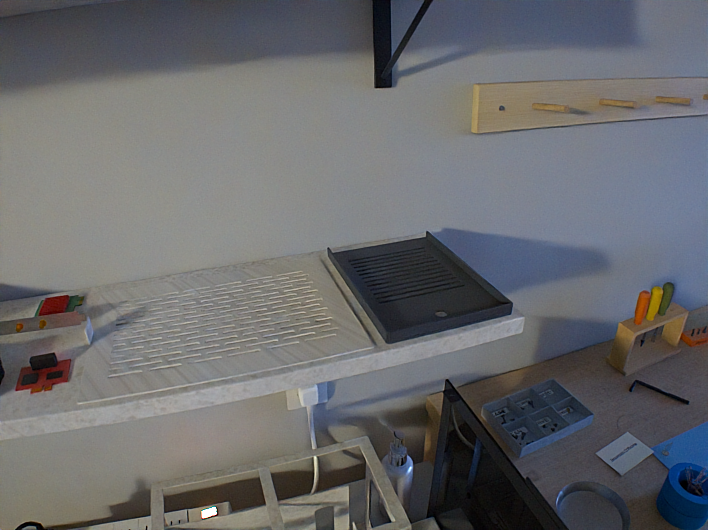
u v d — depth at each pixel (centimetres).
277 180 65.3
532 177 76.0
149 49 55.0
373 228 71.8
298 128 63.3
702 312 101.9
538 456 72.1
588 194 80.7
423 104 66.5
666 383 83.0
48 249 60.5
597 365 90.2
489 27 64.7
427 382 87.0
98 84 54.9
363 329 51.9
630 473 66.4
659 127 79.8
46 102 54.0
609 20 69.1
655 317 87.0
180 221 63.9
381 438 89.7
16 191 56.7
